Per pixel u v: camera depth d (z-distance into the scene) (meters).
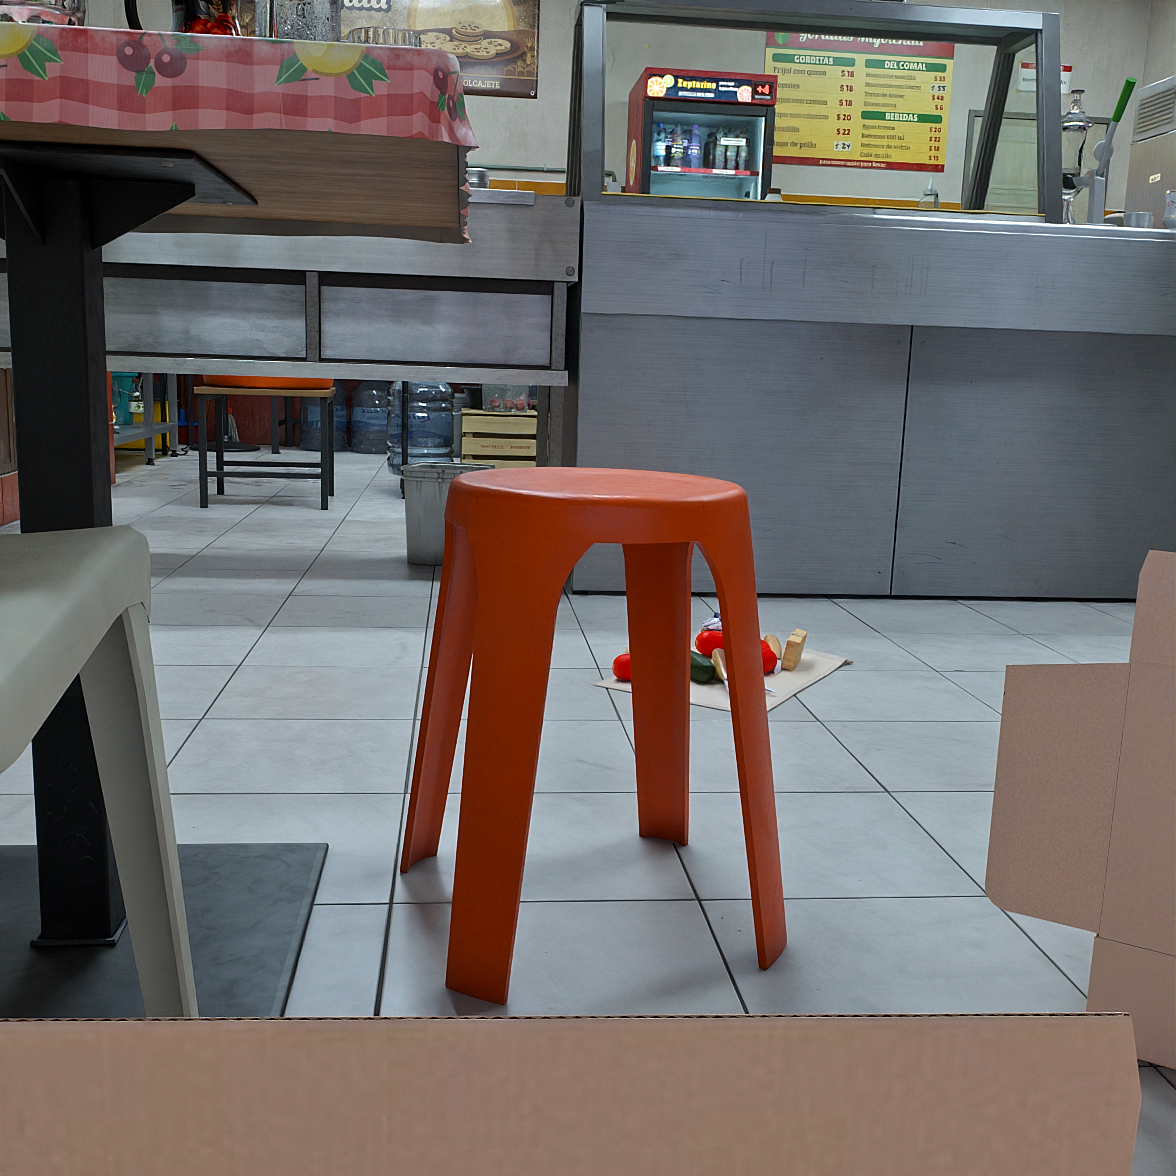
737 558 1.129
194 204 1.279
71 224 1.029
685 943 1.207
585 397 2.863
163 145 0.903
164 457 6.112
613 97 6.950
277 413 6.503
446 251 2.744
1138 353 2.980
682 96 6.309
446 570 1.250
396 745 1.781
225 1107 0.252
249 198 1.164
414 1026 0.251
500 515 1.084
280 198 1.201
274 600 2.767
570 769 1.704
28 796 1.533
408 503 3.267
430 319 2.808
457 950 1.100
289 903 1.246
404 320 2.802
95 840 1.131
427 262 2.744
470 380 2.816
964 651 2.503
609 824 1.508
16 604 0.583
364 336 2.800
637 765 1.443
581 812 1.545
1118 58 7.199
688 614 1.352
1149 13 7.169
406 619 2.620
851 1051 0.259
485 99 6.882
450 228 1.425
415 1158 0.257
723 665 2.141
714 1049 0.256
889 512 2.991
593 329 2.832
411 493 3.256
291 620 2.571
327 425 4.288
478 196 2.722
